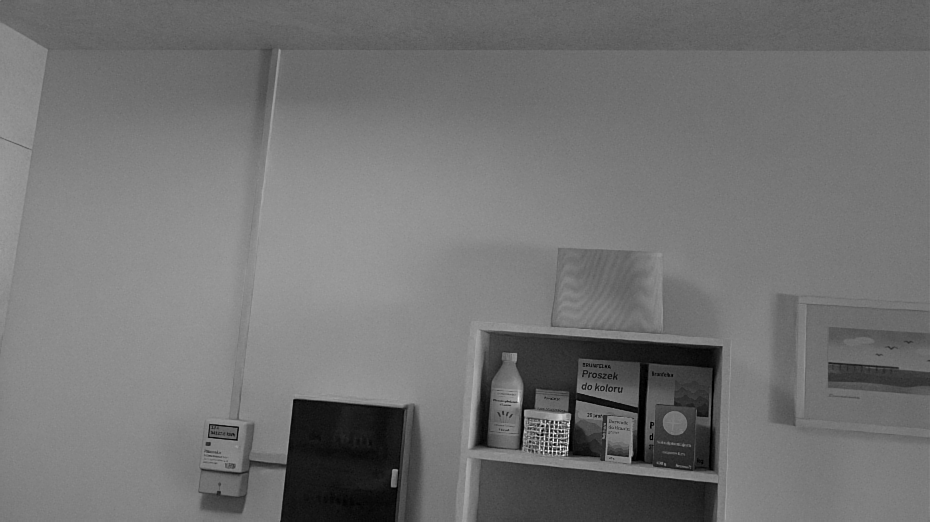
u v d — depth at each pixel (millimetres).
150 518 2165
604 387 1889
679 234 2019
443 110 2184
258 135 2275
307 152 2240
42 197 2375
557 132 2116
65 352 2285
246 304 2191
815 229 1961
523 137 2131
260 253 2220
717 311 1975
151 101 2355
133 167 2334
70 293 2311
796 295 1946
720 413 1722
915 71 1973
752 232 1987
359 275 2158
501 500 1995
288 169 2243
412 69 2219
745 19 1883
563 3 1875
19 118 2347
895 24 1849
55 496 2225
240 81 2311
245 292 2196
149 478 2182
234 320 2205
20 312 2331
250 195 2252
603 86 2112
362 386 2111
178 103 2338
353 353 2129
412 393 2084
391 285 2138
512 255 2090
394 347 2111
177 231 2277
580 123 2108
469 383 1830
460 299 2098
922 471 1840
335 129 2234
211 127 2306
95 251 2316
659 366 1870
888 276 1915
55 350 2292
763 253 1975
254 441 2143
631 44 2075
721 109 2046
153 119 2345
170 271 2263
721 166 2025
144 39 2306
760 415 1921
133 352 2247
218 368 2193
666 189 2042
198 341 2216
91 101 2393
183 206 2285
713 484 1770
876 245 1930
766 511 1887
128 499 2185
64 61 2431
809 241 1959
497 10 1939
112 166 2347
